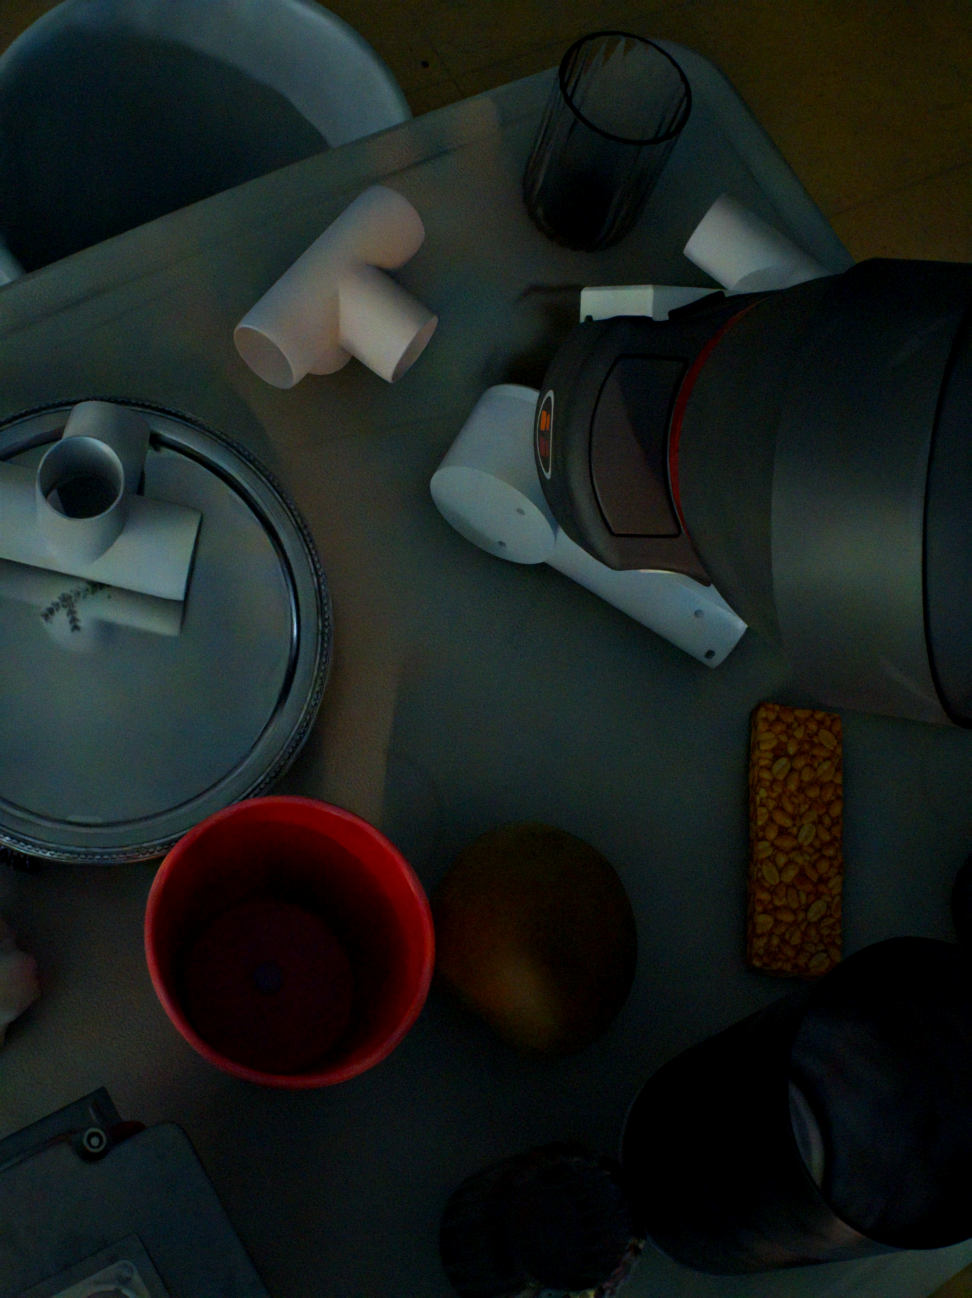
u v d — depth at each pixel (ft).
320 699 2.432
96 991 2.352
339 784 2.520
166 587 2.369
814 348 1.142
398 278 2.821
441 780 2.552
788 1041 1.849
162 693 2.404
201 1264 1.847
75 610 2.418
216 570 2.479
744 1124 1.933
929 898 2.641
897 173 6.264
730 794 2.633
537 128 2.981
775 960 2.508
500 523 2.596
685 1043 2.490
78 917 2.381
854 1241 1.831
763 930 2.519
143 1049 2.338
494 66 6.053
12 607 2.401
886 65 6.450
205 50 4.461
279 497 2.519
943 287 1.146
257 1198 2.301
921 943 1.903
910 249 6.150
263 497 2.516
